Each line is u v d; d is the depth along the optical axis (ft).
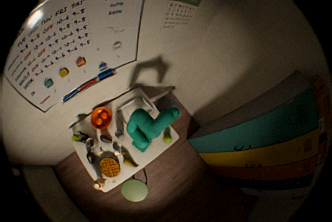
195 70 4.373
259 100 2.325
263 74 2.158
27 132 0.773
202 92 4.769
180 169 4.927
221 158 3.720
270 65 1.813
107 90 2.568
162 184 4.372
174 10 1.513
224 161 3.641
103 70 1.863
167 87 5.743
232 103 3.720
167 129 3.142
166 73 4.148
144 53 2.336
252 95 2.832
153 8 1.268
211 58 3.423
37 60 0.494
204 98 4.868
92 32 0.999
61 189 2.064
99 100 2.642
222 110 4.329
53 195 1.224
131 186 2.869
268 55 1.709
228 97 3.747
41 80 0.764
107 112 2.782
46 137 1.573
